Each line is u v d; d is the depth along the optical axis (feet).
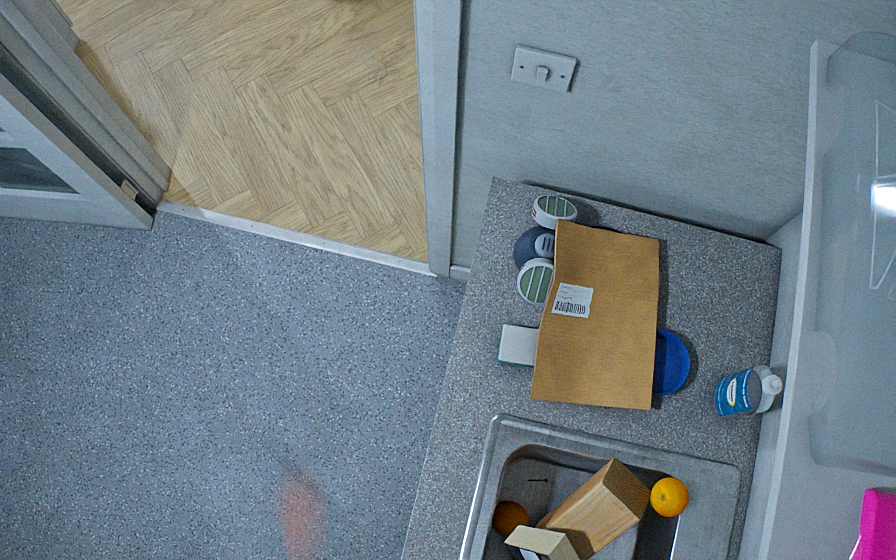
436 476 3.771
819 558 1.828
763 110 3.119
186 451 6.638
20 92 5.053
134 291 7.039
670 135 3.570
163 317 6.977
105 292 7.028
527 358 3.848
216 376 6.838
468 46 3.264
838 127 2.182
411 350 6.951
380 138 7.528
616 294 3.941
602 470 3.748
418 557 3.657
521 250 3.966
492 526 4.235
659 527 3.967
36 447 6.589
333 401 6.805
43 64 4.774
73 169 5.640
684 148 3.657
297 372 6.869
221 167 7.410
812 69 2.275
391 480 6.624
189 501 6.514
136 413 6.718
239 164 7.423
